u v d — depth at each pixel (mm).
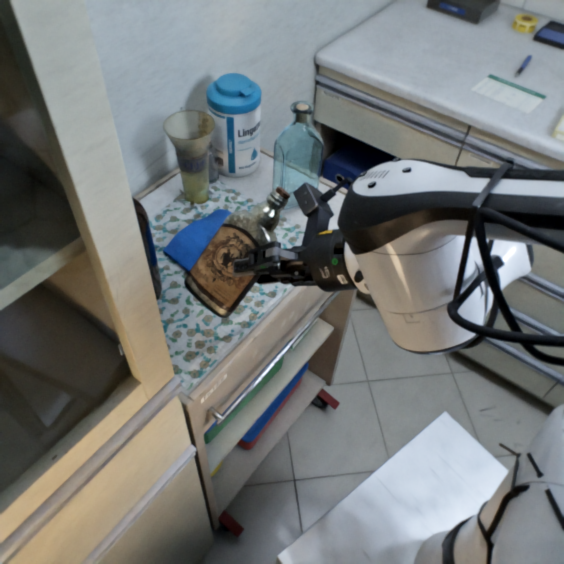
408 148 1336
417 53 1327
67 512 593
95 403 604
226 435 1170
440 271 412
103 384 621
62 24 294
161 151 1040
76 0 293
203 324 842
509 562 439
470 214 347
